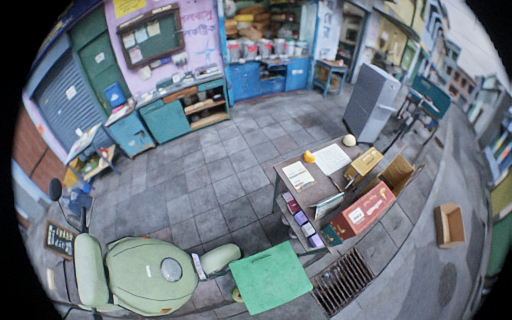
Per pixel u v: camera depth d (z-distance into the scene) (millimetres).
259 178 1633
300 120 2297
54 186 150
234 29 2751
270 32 3080
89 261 177
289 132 2106
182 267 567
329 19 1840
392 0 1164
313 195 706
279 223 1331
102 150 1314
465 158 2008
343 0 1493
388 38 2552
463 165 1811
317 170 798
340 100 2841
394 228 1213
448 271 623
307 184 731
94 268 178
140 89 1492
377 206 430
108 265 261
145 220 1251
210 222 1315
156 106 1469
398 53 3185
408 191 1486
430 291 593
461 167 1763
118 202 1332
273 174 1665
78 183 1098
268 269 658
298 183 743
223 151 1872
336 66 2288
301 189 723
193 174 1648
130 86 1359
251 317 798
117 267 287
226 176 1642
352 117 1991
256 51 2018
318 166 815
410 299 651
